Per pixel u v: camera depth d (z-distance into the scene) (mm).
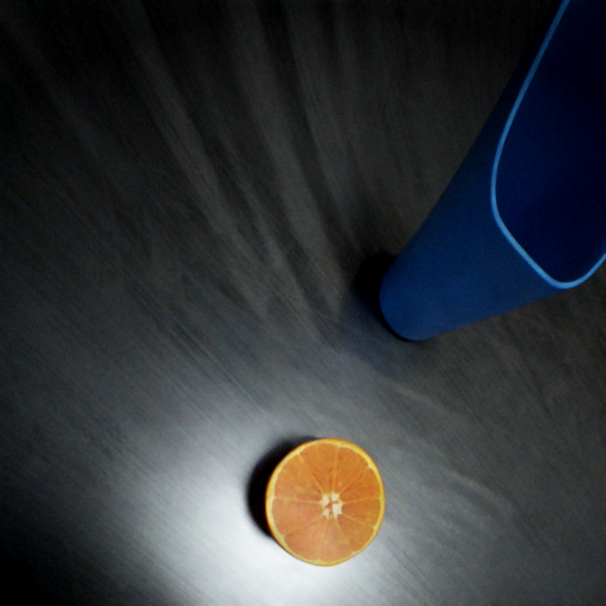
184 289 201
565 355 295
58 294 184
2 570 187
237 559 225
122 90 190
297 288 220
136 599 209
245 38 204
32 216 181
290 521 200
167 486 208
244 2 204
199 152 199
